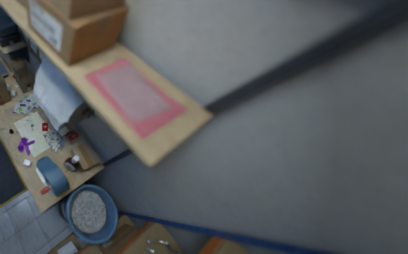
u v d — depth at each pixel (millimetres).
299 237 400
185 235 779
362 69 239
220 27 343
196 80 428
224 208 536
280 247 418
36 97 900
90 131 1131
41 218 1714
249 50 324
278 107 327
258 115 358
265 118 351
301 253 381
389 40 215
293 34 273
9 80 1499
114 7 403
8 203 1774
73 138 1148
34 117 1304
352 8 225
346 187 302
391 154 250
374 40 222
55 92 708
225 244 524
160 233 854
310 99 290
